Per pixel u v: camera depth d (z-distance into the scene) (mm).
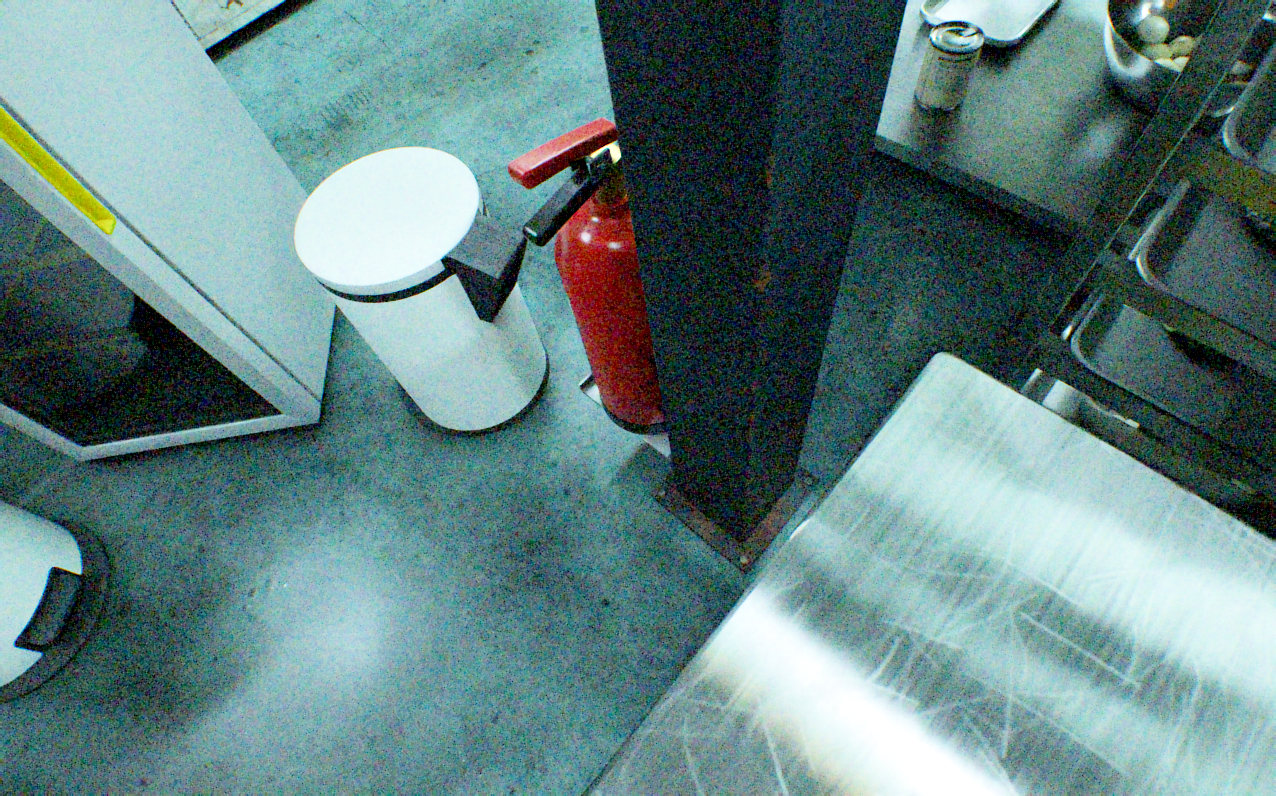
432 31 1875
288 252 1233
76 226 790
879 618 325
